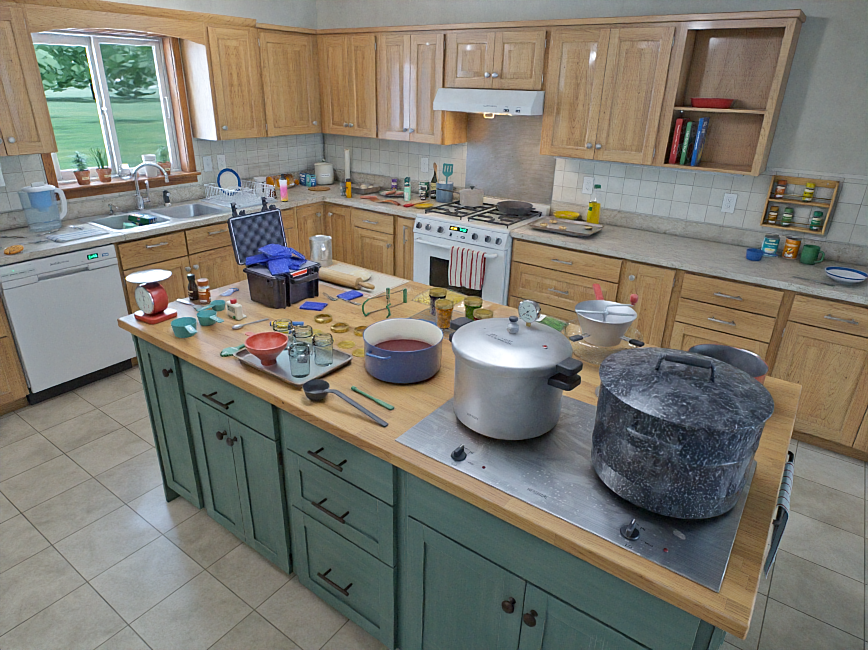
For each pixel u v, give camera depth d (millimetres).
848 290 2700
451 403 1658
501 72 3665
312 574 1964
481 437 1503
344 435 1536
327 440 1643
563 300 3593
